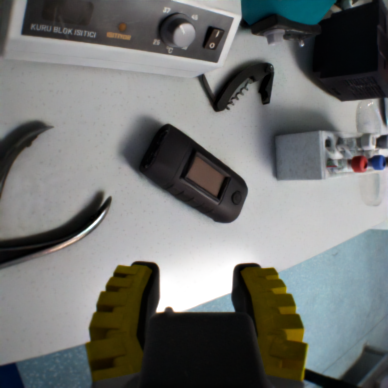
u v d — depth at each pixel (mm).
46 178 269
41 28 212
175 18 263
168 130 322
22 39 210
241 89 416
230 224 394
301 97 502
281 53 482
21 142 245
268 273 153
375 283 2459
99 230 295
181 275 345
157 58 283
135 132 328
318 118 526
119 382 83
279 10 389
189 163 324
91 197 293
